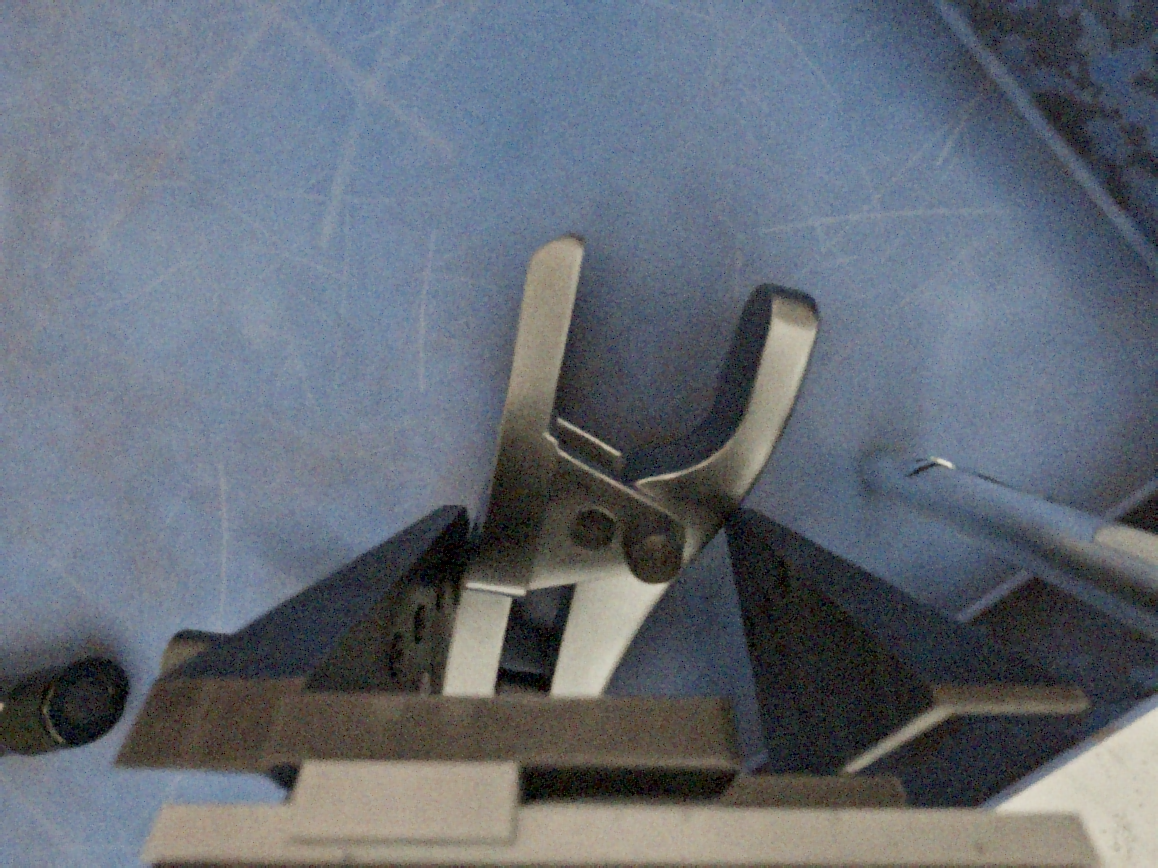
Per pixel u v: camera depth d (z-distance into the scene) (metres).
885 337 0.176
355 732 0.062
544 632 0.198
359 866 0.058
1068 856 0.059
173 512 0.209
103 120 0.195
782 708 0.121
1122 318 0.168
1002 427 0.175
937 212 0.170
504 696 0.064
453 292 0.189
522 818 0.061
